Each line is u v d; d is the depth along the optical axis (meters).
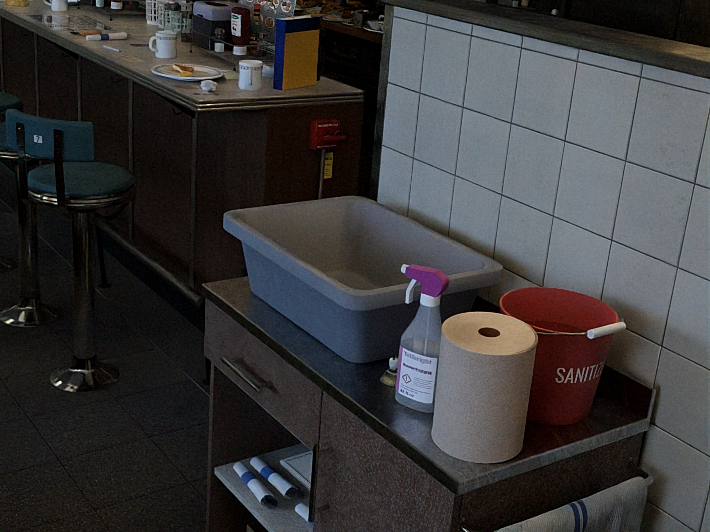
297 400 2.029
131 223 4.554
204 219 3.945
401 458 1.753
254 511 2.331
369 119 6.999
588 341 1.749
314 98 3.506
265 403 2.146
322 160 3.584
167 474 3.186
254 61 3.504
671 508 1.895
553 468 1.771
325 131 3.529
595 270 1.967
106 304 4.374
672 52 1.742
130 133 4.417
